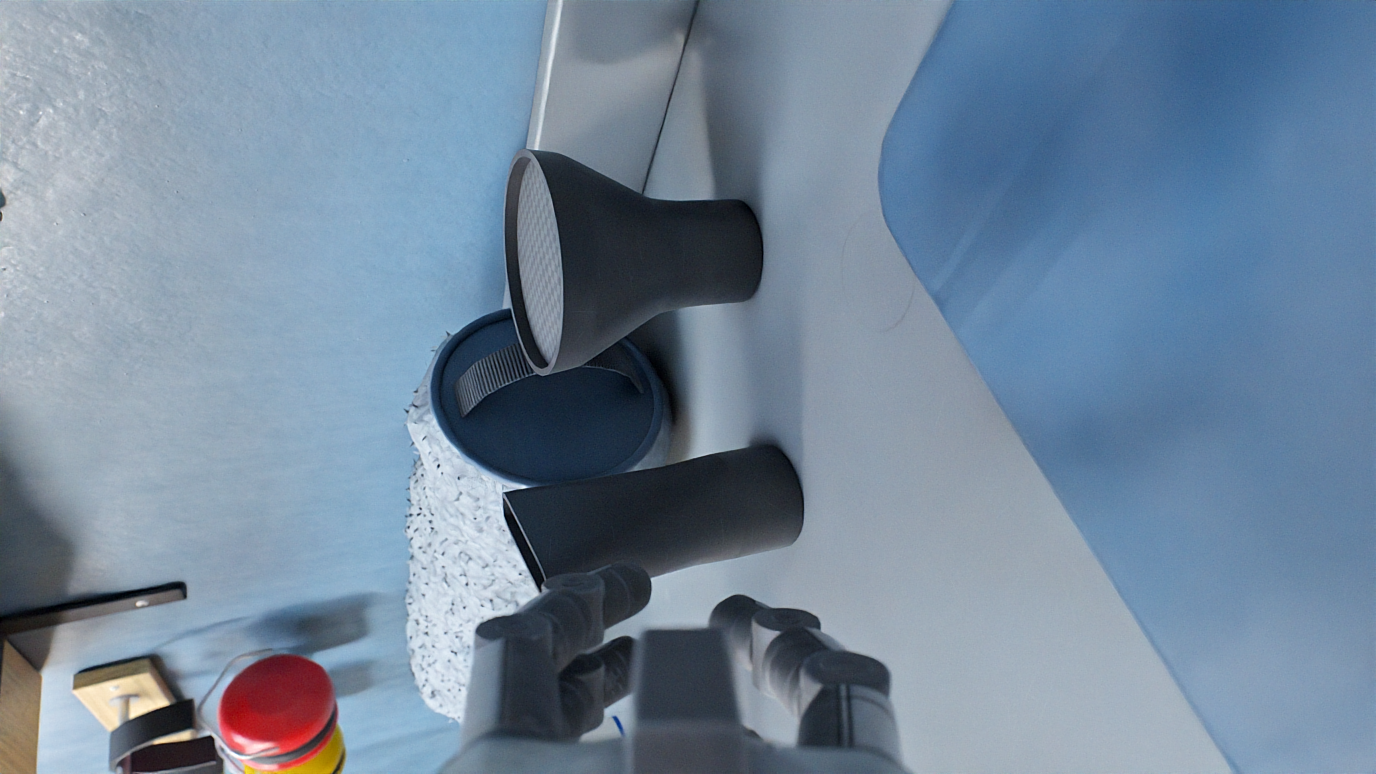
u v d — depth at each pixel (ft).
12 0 1.071
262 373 1.773
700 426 1.536
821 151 1.090
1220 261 0.586
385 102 1.359
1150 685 0.742
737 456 1.251
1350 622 0.541
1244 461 0.589
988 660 0.925
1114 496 0.688
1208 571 0.624
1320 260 0.530
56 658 2.450
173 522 2.099
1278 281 0.553
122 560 2.158
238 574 2.411
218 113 1.279
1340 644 0.549
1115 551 0.696
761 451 1.270
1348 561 0.537
